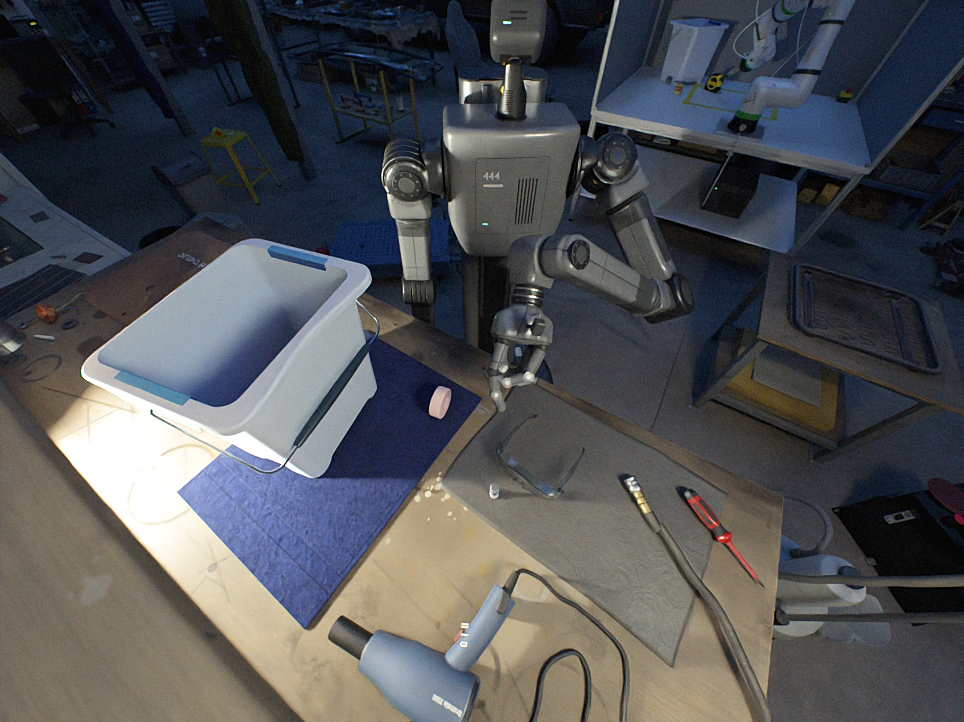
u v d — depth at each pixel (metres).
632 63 2.640
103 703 0.116
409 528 0.644
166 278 1.066
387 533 0.639
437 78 5.345
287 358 0.454
